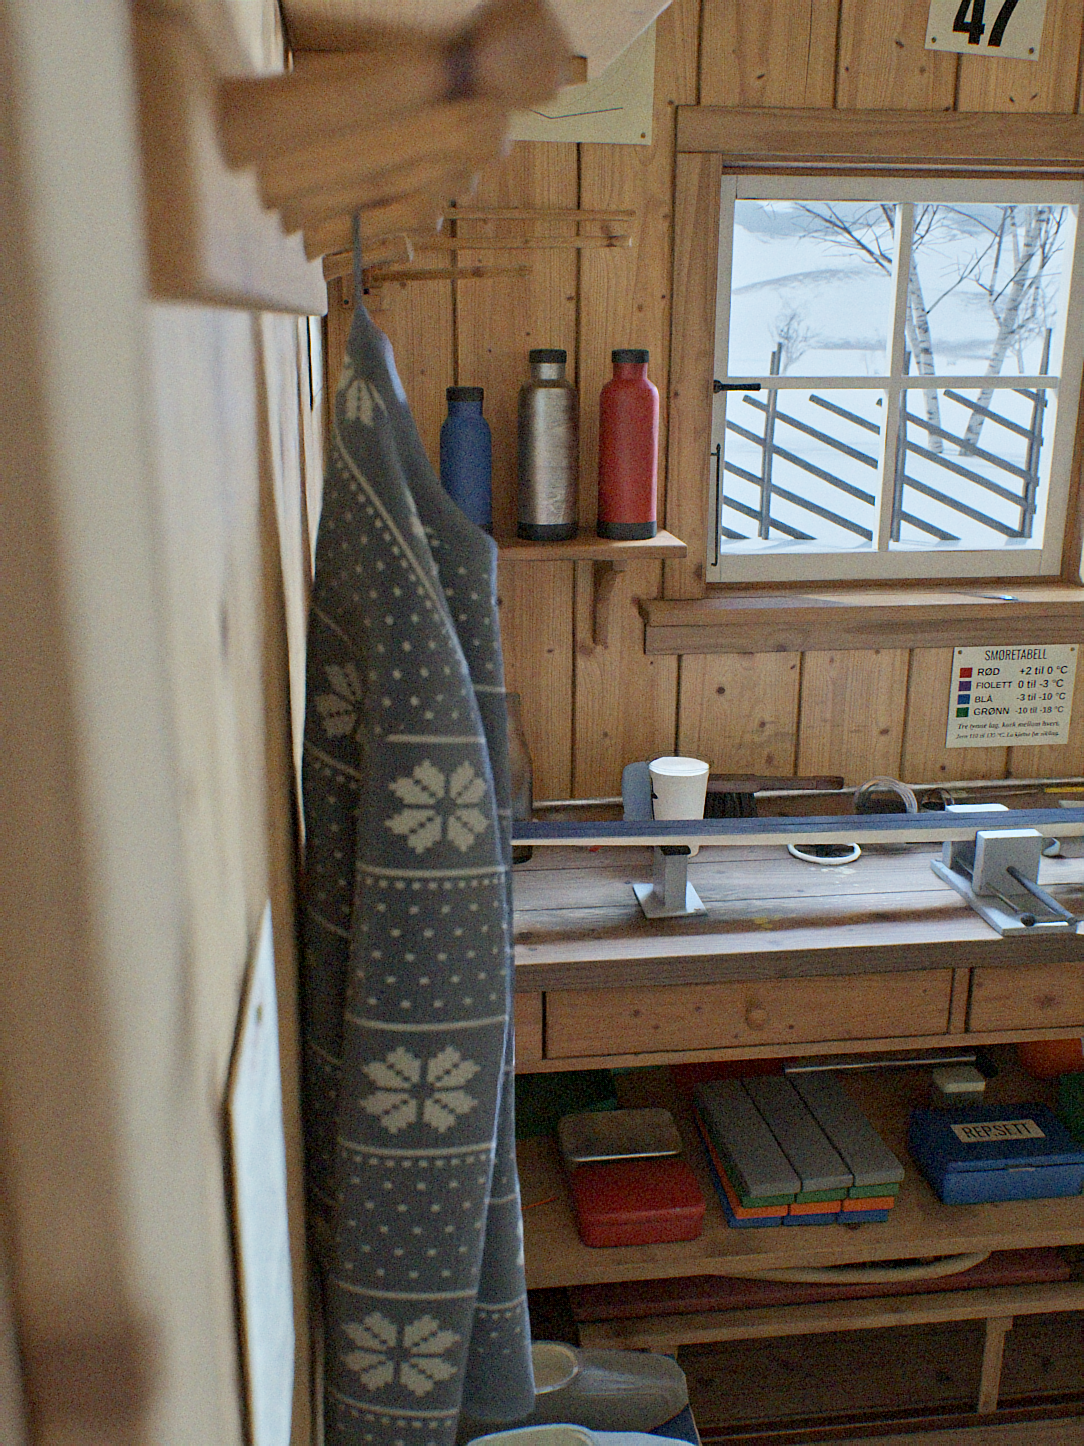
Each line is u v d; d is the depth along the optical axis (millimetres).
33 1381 170
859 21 1920
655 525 1959
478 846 752
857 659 2185
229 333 504
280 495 779
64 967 155
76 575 146
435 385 1987
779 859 1965
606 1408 1458
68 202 148
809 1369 2184
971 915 1779
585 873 1910
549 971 1647
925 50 1942
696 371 2012
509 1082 823
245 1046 428
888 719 2222
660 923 1753
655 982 1669
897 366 2149
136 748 179
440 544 769
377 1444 784
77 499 147
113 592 167
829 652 2176
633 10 939
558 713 2150
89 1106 160
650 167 1939
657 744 2184
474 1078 762
